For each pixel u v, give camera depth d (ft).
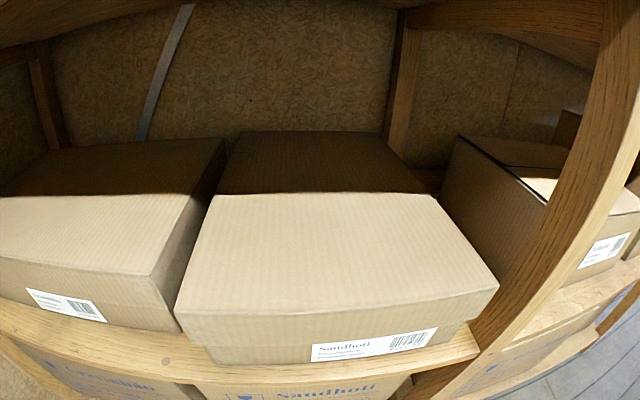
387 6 1.478
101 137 1.820
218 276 0.695
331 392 1.268
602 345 1.983
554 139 1.911
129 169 1.219
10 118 1.262
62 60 1.419
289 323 0.632
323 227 0.900
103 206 0.934
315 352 0.773
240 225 0.890
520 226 0.997
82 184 1.077
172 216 0.909
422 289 0.678
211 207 0.971
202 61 1.632
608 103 0.374
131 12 1.299
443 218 0.964
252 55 1.650
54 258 0.659
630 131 0.334
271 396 1.231
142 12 1.377
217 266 0.726
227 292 0.651
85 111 1.680
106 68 1.539
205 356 0.825
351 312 0.631
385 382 1.267
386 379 1.238
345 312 0.628
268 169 1.250
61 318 0.818
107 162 1.291
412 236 0.871
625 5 0.237
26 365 1.009
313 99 1.857
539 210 0.888
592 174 0.447
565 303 0.969
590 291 1.000
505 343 0.816
